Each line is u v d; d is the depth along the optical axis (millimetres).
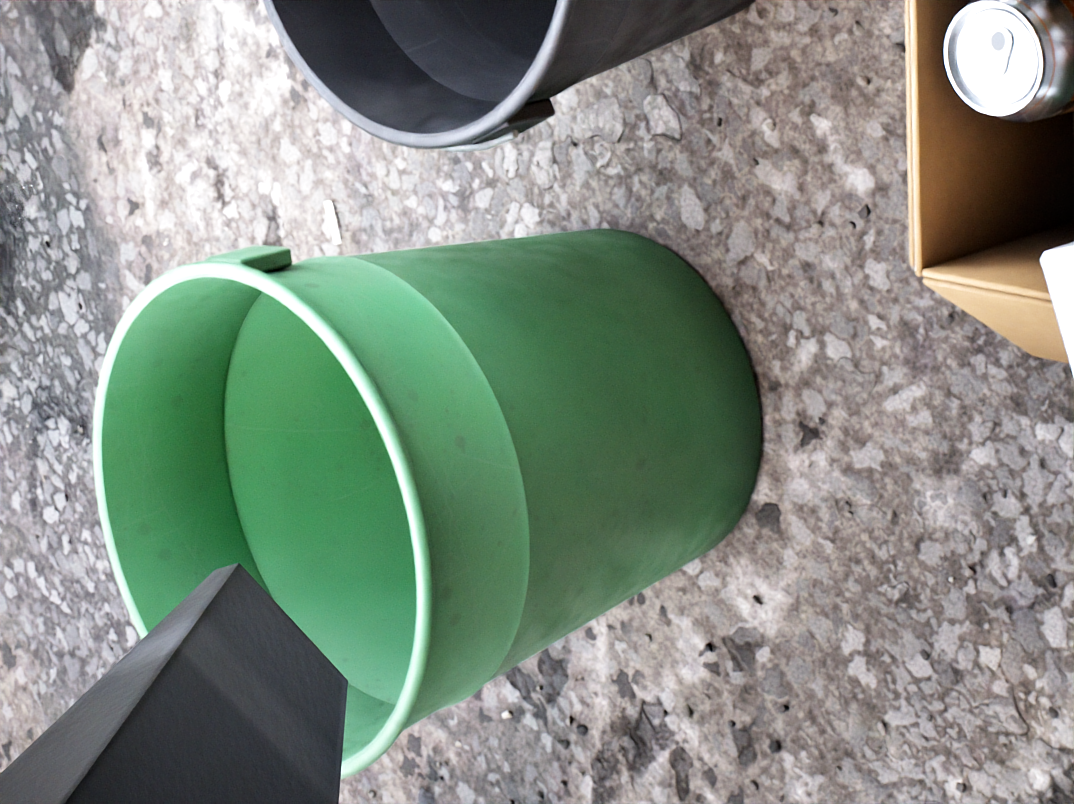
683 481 1477
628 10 1350
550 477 1392
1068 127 1333
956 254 1282
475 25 1512
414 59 1480
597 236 1565
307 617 1550
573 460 1406
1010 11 1221
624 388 1449
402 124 1412
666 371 1478
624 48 1387
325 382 1602
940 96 1263
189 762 124
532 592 1392
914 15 1246
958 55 1245
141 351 1504
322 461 1604
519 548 1375
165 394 1533
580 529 1411
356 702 1486
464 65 1480
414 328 1387
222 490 1565
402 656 1531
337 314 1371
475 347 1398
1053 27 1212
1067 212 1339
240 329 1542
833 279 1473
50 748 123
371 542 1599
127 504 1531
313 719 134
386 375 1347
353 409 1617
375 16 1492
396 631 1552
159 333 1501
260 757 129
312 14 1477
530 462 1383
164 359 1519
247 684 130
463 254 1489
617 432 1435
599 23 1338
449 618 1341
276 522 1578
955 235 1280
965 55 1242
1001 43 1224
